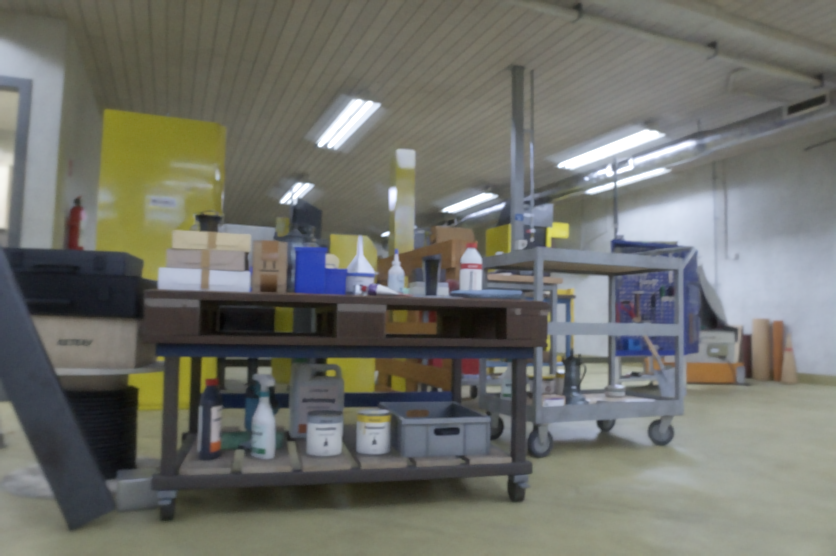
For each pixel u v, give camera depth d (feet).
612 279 11.008
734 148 22.356
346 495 6.475
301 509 5.950
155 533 5.145
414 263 11.656
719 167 23.984
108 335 6.429
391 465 5.974
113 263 6.619
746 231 22.710
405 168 14.488
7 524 5.191
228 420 11.090
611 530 5.471
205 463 5.736
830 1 11.962
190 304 5.439
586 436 10.169
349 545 5.012
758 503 6.311
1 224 19.127
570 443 9.549
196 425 7.559
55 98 13.227
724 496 6.584
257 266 5.802
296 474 5.741
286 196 31.686
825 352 19.645
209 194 12.844
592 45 14.394
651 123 19.349
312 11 13.053
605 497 6.541
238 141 22.833
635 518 5.820
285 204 35.258
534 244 28.277
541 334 6.286
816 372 19.901
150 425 10.340
